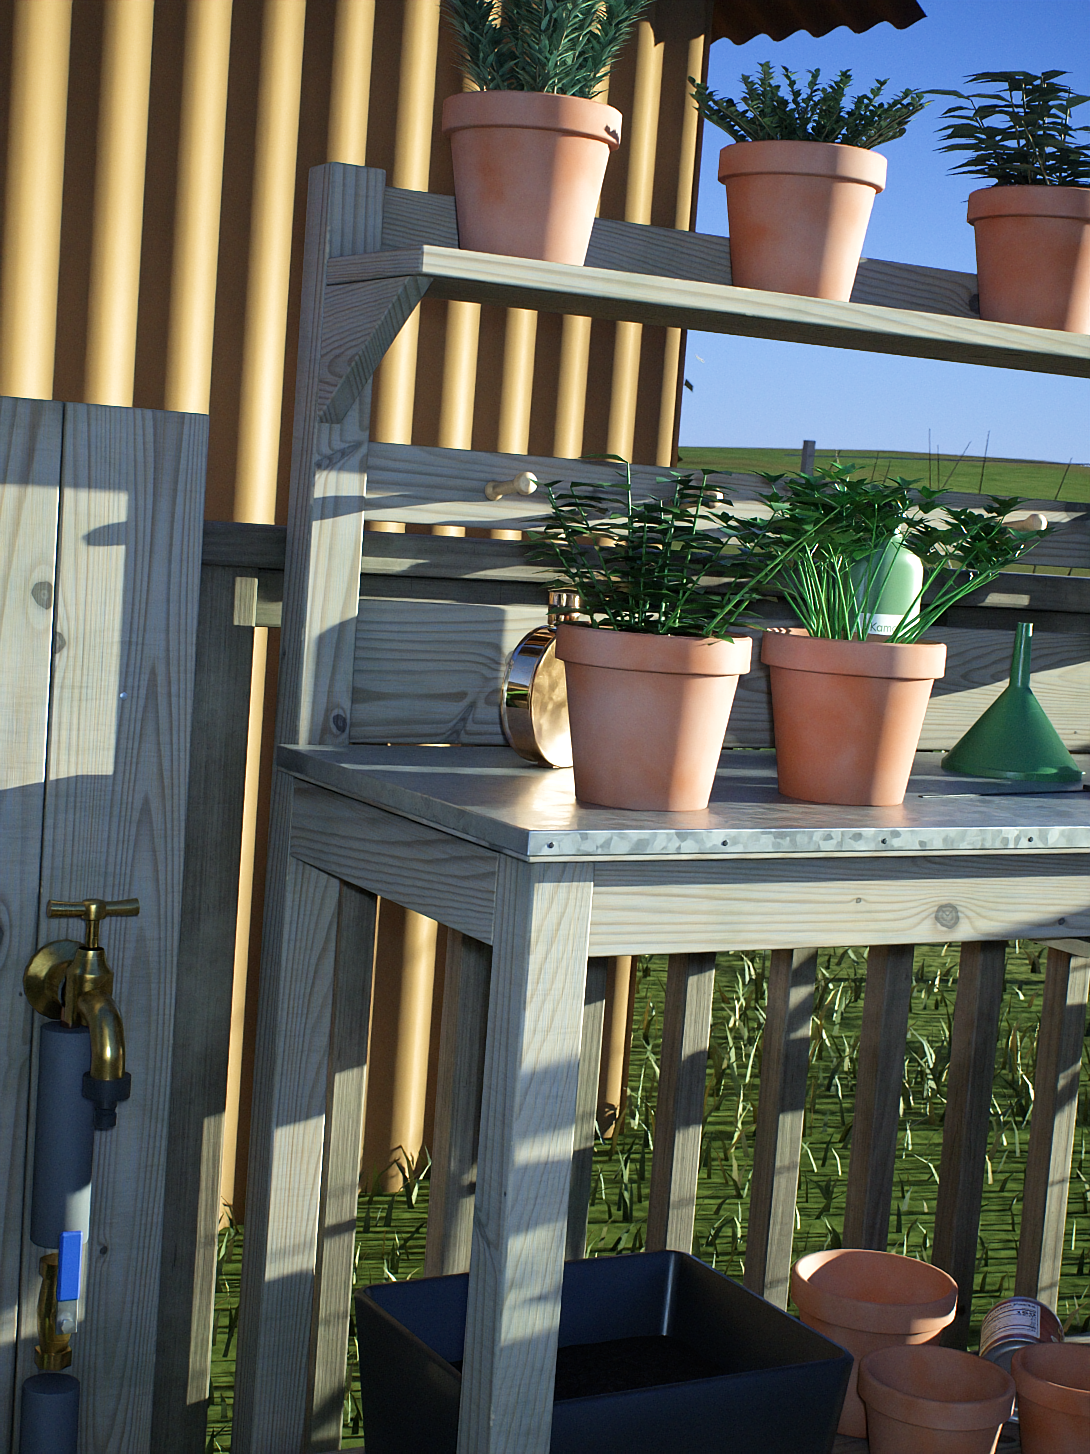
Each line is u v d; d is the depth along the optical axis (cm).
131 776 164.5
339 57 310.2
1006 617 208.9
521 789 150.7
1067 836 153.1
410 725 173.4
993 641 200.8
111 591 162.0
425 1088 353.7
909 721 155.2
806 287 169.7
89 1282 168.0
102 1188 167.5
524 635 177.3
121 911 158.4
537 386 352.3
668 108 367.1
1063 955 219.8
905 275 190.9
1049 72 181.1
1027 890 155.4
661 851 137.0
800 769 156.0
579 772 146.9
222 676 170.3
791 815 147.7
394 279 153.2
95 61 281.2
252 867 320.4
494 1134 138.9
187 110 291.9
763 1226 205.6
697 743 144.5
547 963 136.5
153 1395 175.1
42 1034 161.1
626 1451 152.0
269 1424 173.5
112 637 162.5
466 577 178.2
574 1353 175.2
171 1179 173.5
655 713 142.9
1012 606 206.0
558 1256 139.6
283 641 169.5
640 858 136.4
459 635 174.5
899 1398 167.8
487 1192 139.6
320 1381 184.4
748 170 168.6
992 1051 215.8
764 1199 205.5
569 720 147.9
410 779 151.6
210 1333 176.9
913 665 153.1
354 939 180.7
